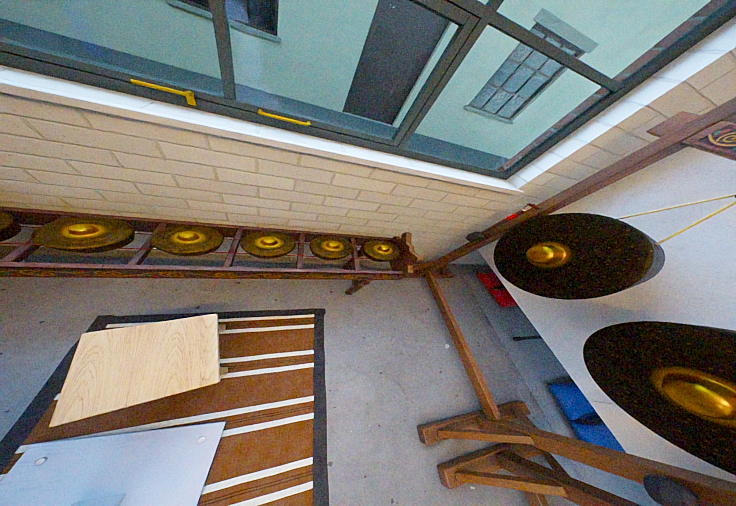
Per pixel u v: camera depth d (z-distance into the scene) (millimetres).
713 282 712
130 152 617
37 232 608
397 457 844
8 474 582
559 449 702
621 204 937
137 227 828
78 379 564
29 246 626
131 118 532
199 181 740
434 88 605
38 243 592
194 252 709
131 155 626
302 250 912
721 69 554
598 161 832
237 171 715
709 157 756
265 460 738
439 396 1050
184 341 688
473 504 809
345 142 736
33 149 582
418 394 1030
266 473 718
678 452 722
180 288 1072
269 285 1220
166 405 766
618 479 1010
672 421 498
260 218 975
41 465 606
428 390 1056
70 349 803
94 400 546
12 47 453
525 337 1390
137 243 1076
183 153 635
